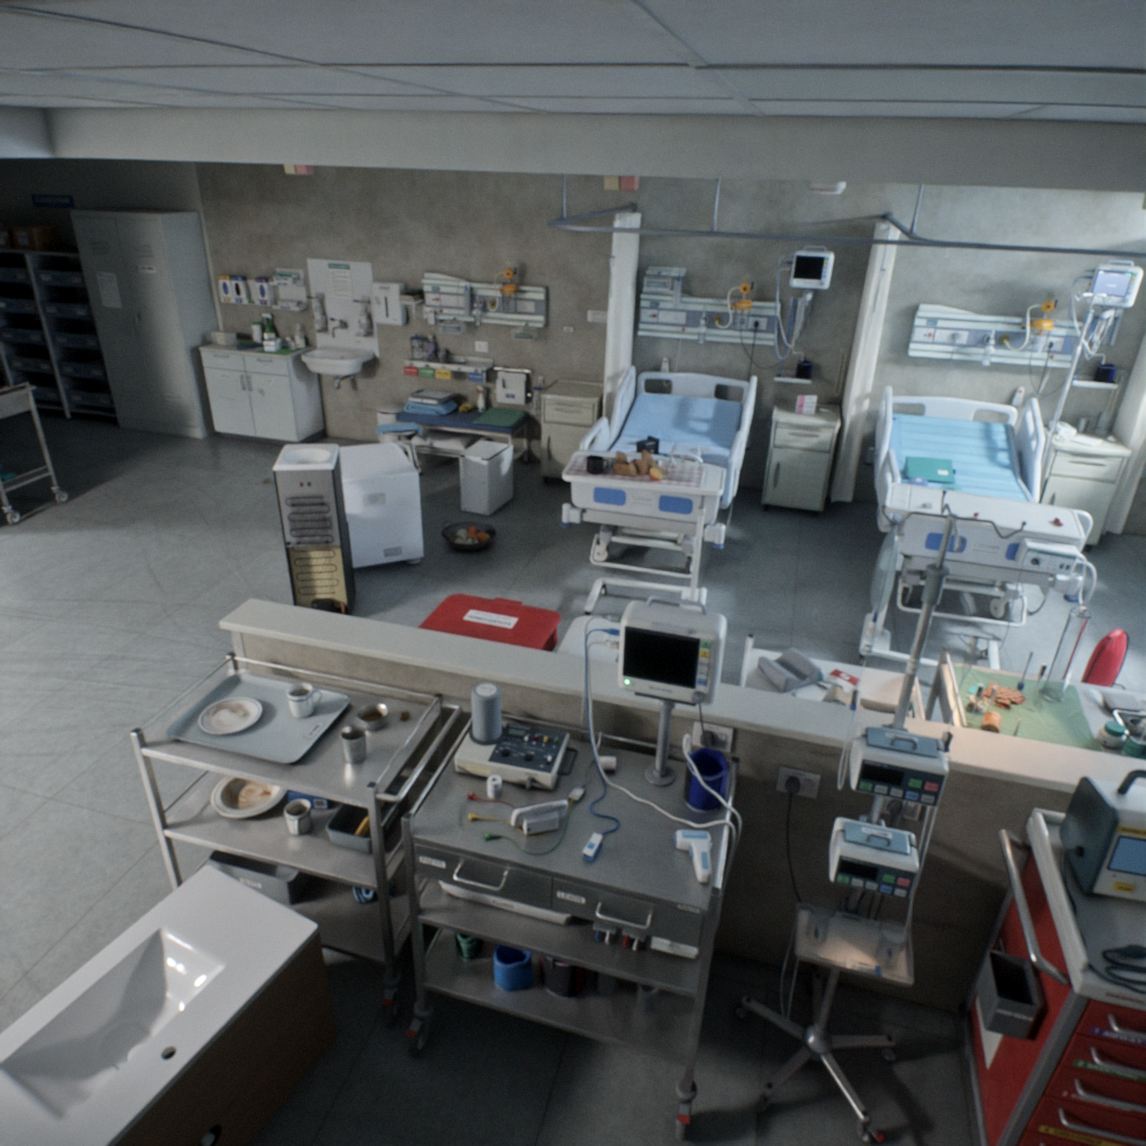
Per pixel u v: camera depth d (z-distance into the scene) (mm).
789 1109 2357
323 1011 2417
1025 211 5534
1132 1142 1815
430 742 2786
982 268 5749
